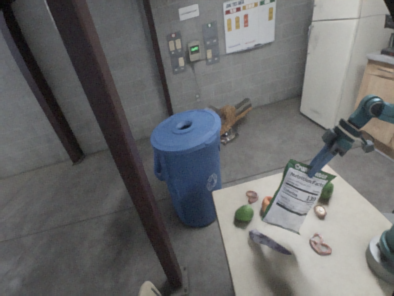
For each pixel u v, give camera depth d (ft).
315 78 8.255
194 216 5.548
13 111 10.216
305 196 2.032
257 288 2.094
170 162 4.529
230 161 8.089
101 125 2.309
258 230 2.647
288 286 2.040
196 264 4.929
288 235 2.488
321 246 2.283
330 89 7.502
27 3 8.028
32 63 9.165
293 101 11.363
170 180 5.111
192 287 4.507
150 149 10.623
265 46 10.114
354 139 1.611
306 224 2.549
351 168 6.257
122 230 6.408
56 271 5.691
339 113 7.566
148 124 11.564
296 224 2.188
